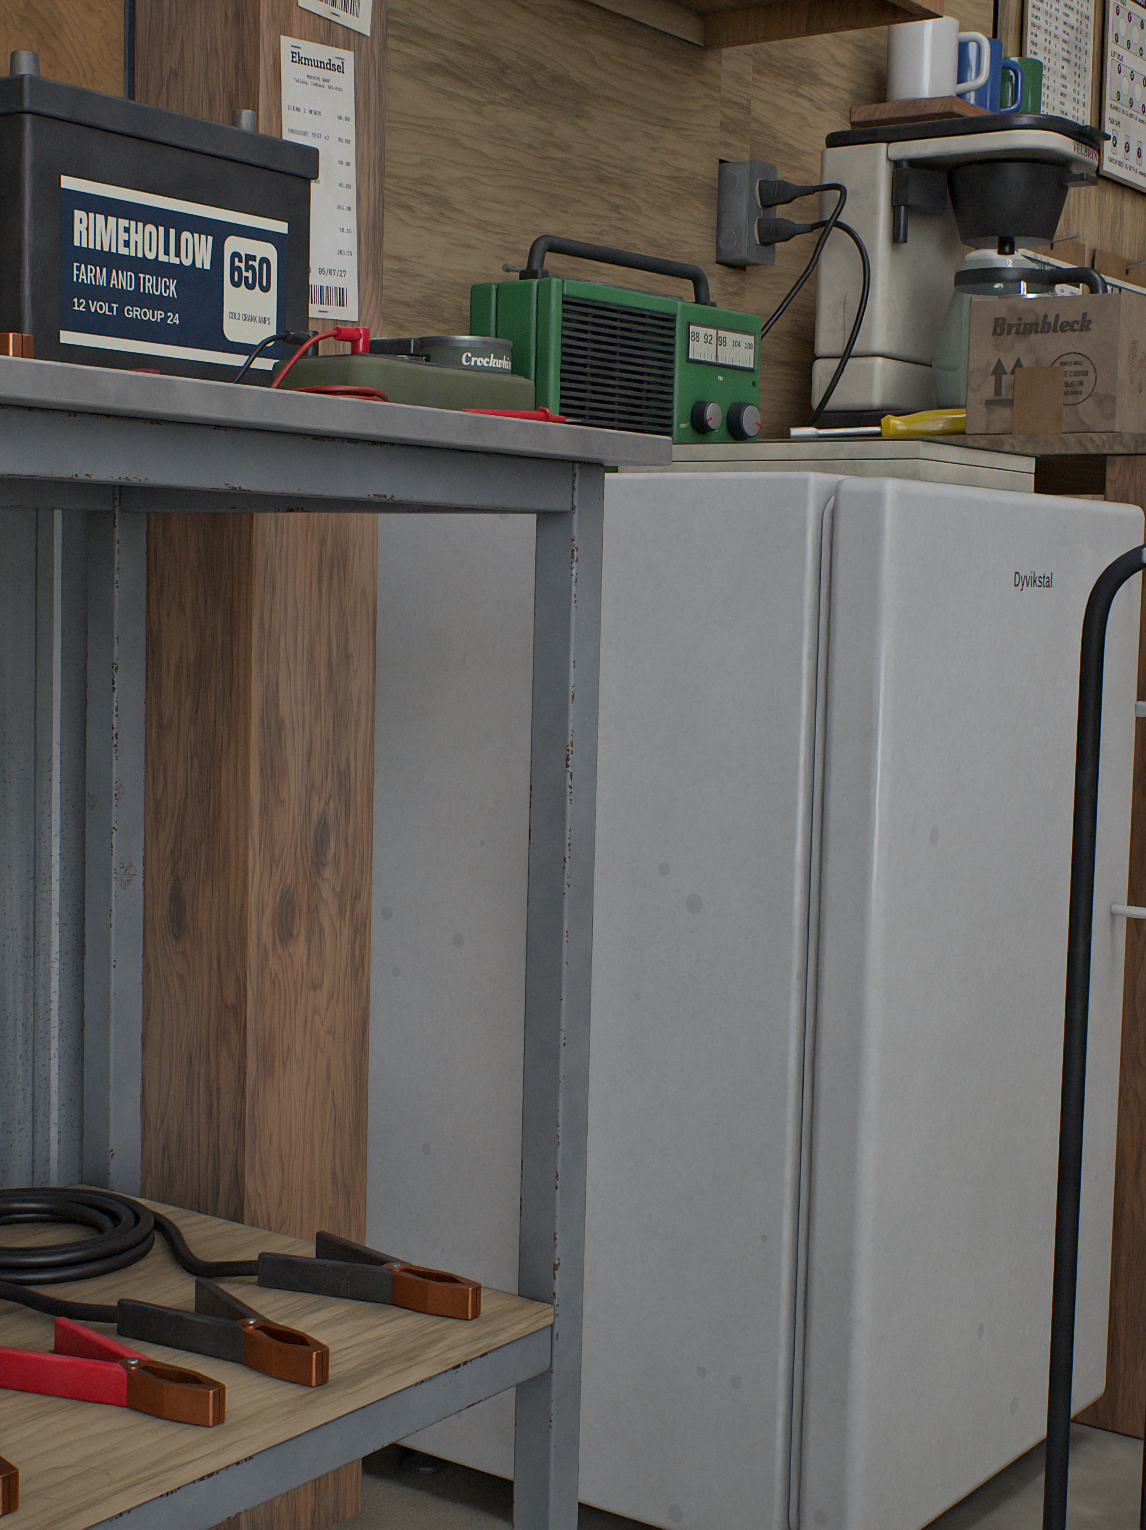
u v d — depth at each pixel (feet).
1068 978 2.122
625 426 6.227
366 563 5.679
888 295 7.593
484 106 6.609
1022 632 5.672
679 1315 5.506
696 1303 5.474
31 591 5.541
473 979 5.831
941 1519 5.958
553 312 5.950
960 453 5.692
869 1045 5.167
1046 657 5.806
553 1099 4.604
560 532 4.521
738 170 7.648
